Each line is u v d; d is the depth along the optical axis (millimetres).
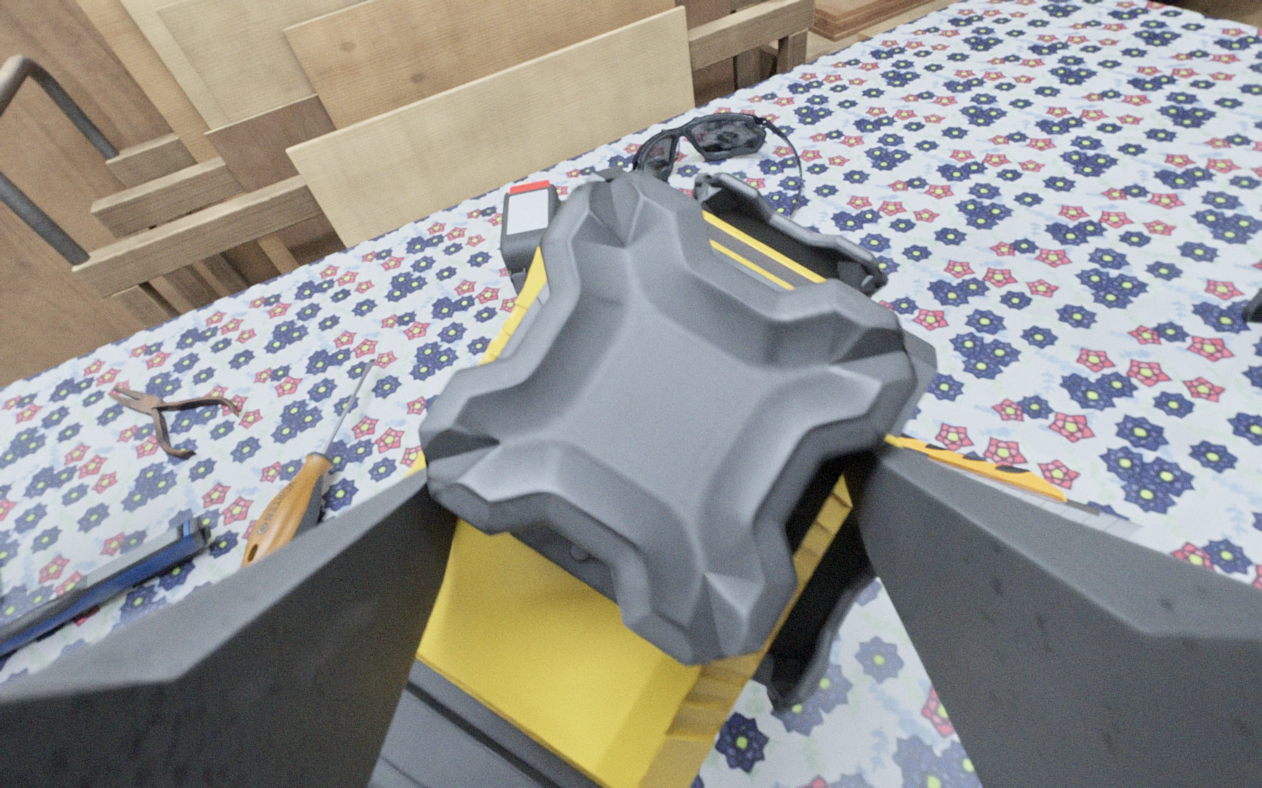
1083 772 57
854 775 271
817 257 161
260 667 62
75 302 1200
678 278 86
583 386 87
